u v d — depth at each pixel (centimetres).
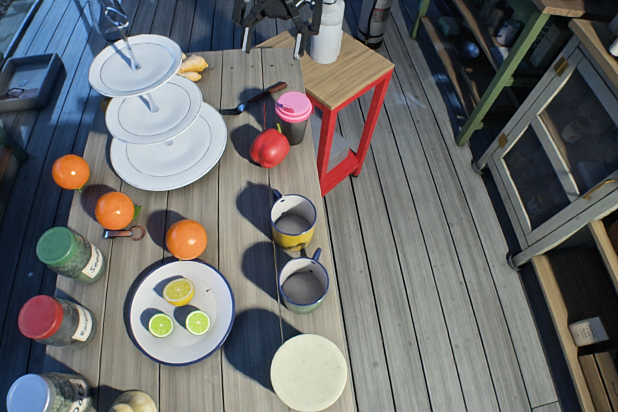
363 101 199.5
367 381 129.8
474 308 146.8
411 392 128.8
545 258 143.3
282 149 71.6
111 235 64.9
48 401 41.5
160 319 57.4
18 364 118.9
